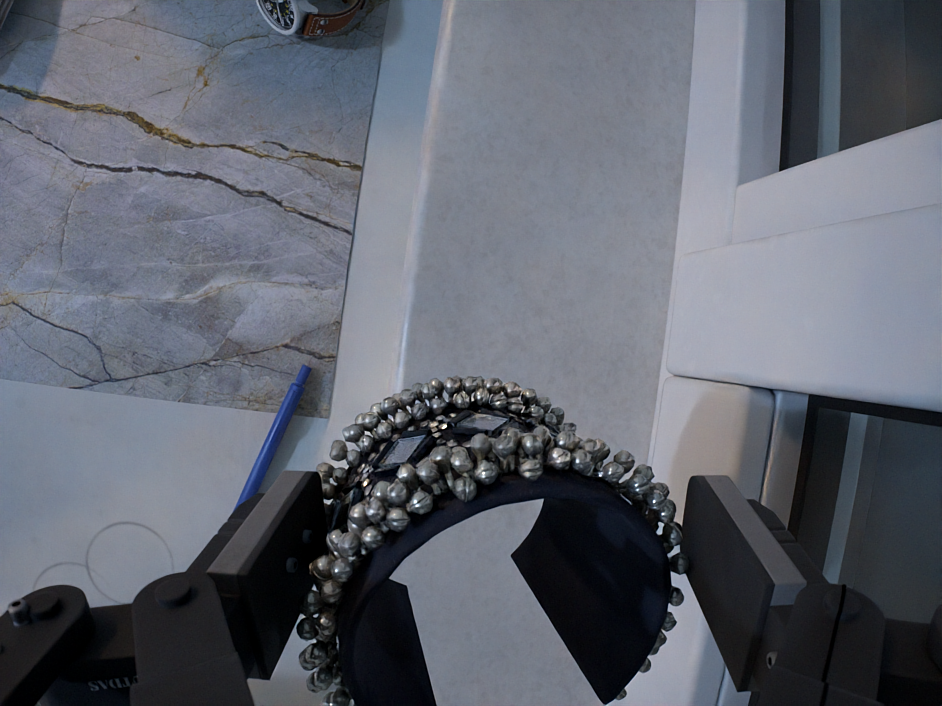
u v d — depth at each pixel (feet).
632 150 1.024
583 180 1.003
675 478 0.837
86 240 1.130
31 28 1.070
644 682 0.824
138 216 1.154
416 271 0.944
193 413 1.203
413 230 0.953
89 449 1.152
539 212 0.987
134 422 1.174
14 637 0.207
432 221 0.944
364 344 1.283
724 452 0.738
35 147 1.091
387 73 1.266
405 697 0.364
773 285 0.684
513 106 0.968
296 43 1.212
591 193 1.008
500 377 0.983
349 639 0.296
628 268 1.031
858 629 0.210
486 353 0.976
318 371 1.259
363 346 1.283
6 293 1.093
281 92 1.211
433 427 0.384
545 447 0.318
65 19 1.087
